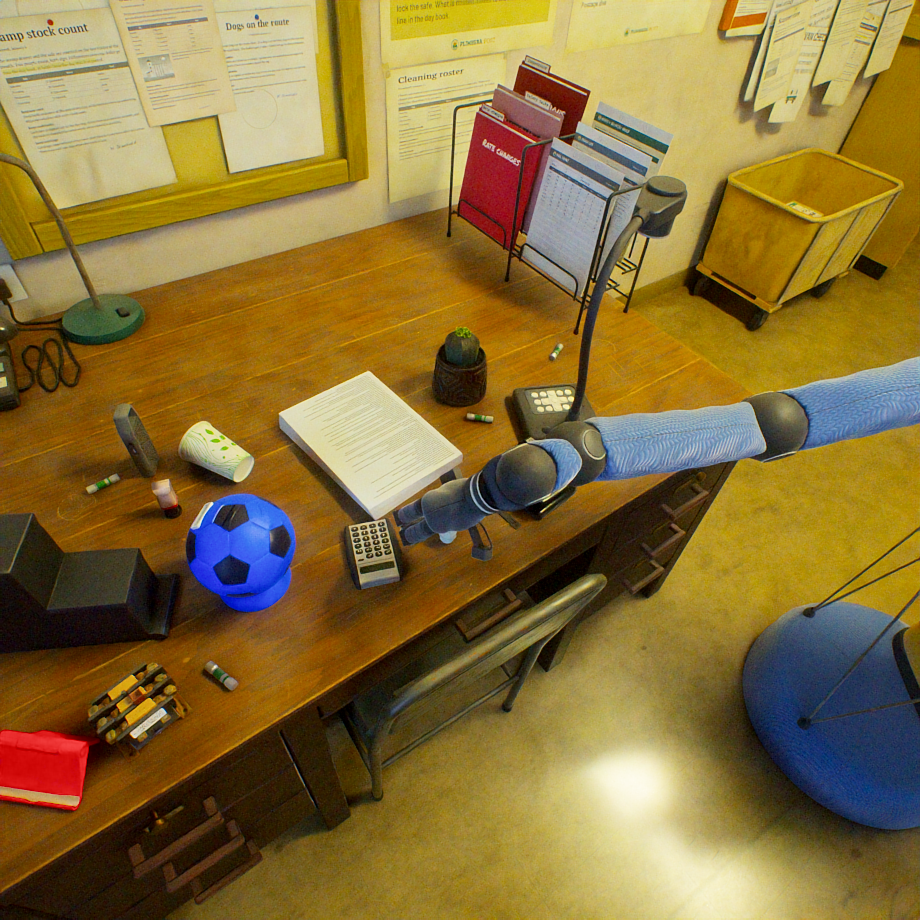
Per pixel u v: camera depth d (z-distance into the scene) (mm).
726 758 1563
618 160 1285
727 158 2612
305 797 1134
